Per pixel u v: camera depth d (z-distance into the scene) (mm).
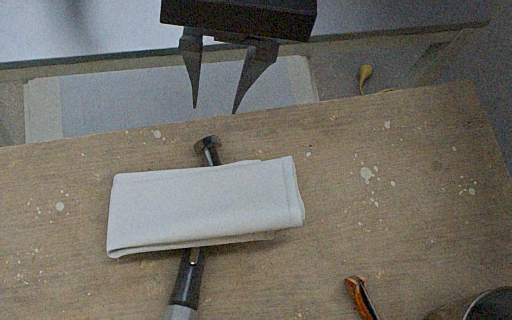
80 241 693
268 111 744
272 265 682
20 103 1730
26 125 1476
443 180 712
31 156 729
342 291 671
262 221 575
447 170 716
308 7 405
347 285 662
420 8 815
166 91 1371
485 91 1725
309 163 721
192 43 481
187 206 622
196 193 628
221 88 1372
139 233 614
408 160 721
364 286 646
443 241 688
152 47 800
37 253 689
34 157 728
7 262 686
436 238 690
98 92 1372
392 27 806
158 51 805
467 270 677
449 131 733
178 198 633
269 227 577
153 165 723
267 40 491
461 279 674
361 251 686
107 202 708
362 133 733
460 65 1753
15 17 818
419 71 948
